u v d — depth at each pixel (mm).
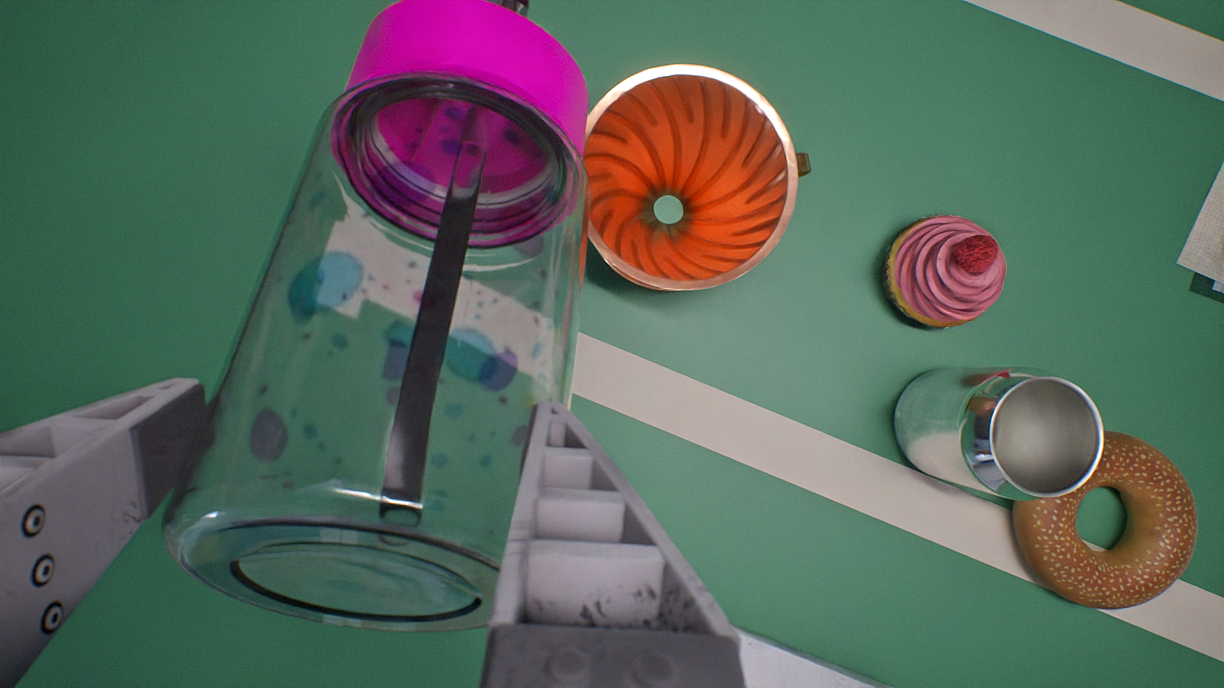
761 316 503
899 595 497
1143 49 520
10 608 107
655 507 495
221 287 493
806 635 494
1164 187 516
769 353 502
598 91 507
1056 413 437
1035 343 508
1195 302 513
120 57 498
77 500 119
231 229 495
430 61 193
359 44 503
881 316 506
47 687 478
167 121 497
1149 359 510
